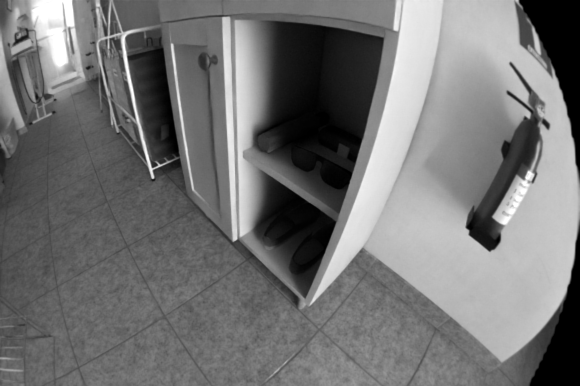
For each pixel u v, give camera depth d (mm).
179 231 913
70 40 3794
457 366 440
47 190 1133
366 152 279
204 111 536
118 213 989
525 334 243
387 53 198
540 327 178
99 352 551
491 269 373
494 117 280
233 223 670
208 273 776
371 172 316
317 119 562
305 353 573
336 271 554
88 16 2908
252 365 556
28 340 521
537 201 225
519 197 234
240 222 672
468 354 450
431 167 458
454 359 462
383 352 544
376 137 259
